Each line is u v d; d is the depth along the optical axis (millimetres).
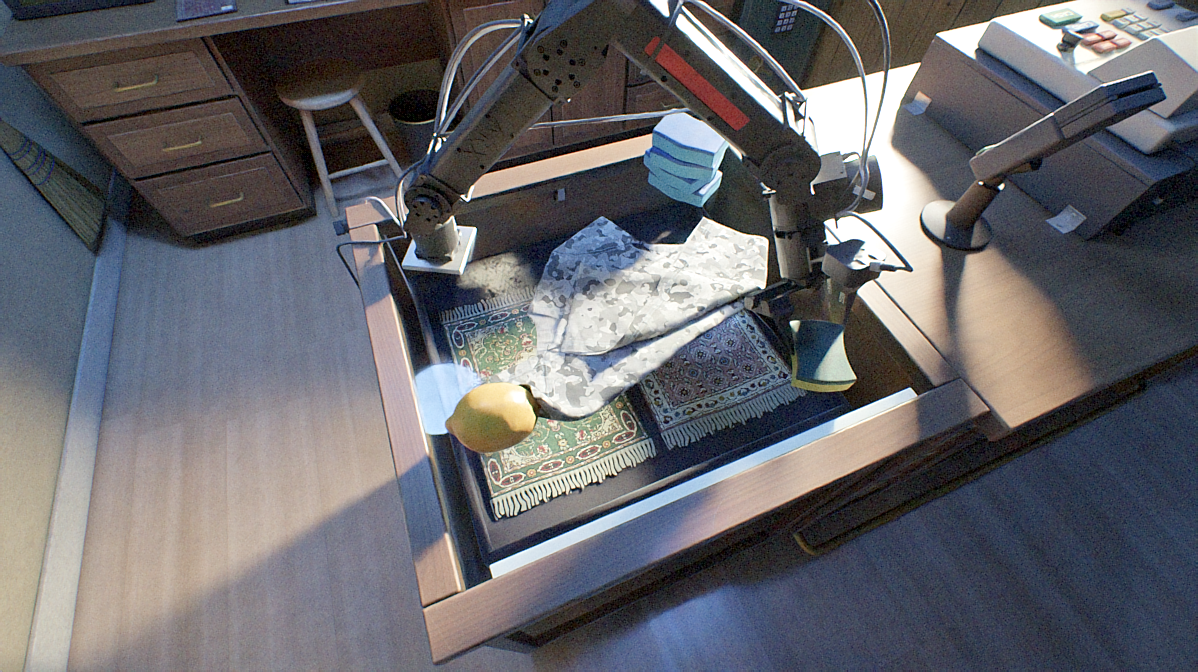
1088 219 763
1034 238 774
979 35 887
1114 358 656
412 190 607
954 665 1226
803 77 2481
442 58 2040
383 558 1331
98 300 1681
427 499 539
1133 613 1297
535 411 556
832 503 1028
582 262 713
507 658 1215
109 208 1896
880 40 2039
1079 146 746
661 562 515
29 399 1332
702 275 707
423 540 516
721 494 548
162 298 1782
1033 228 786
